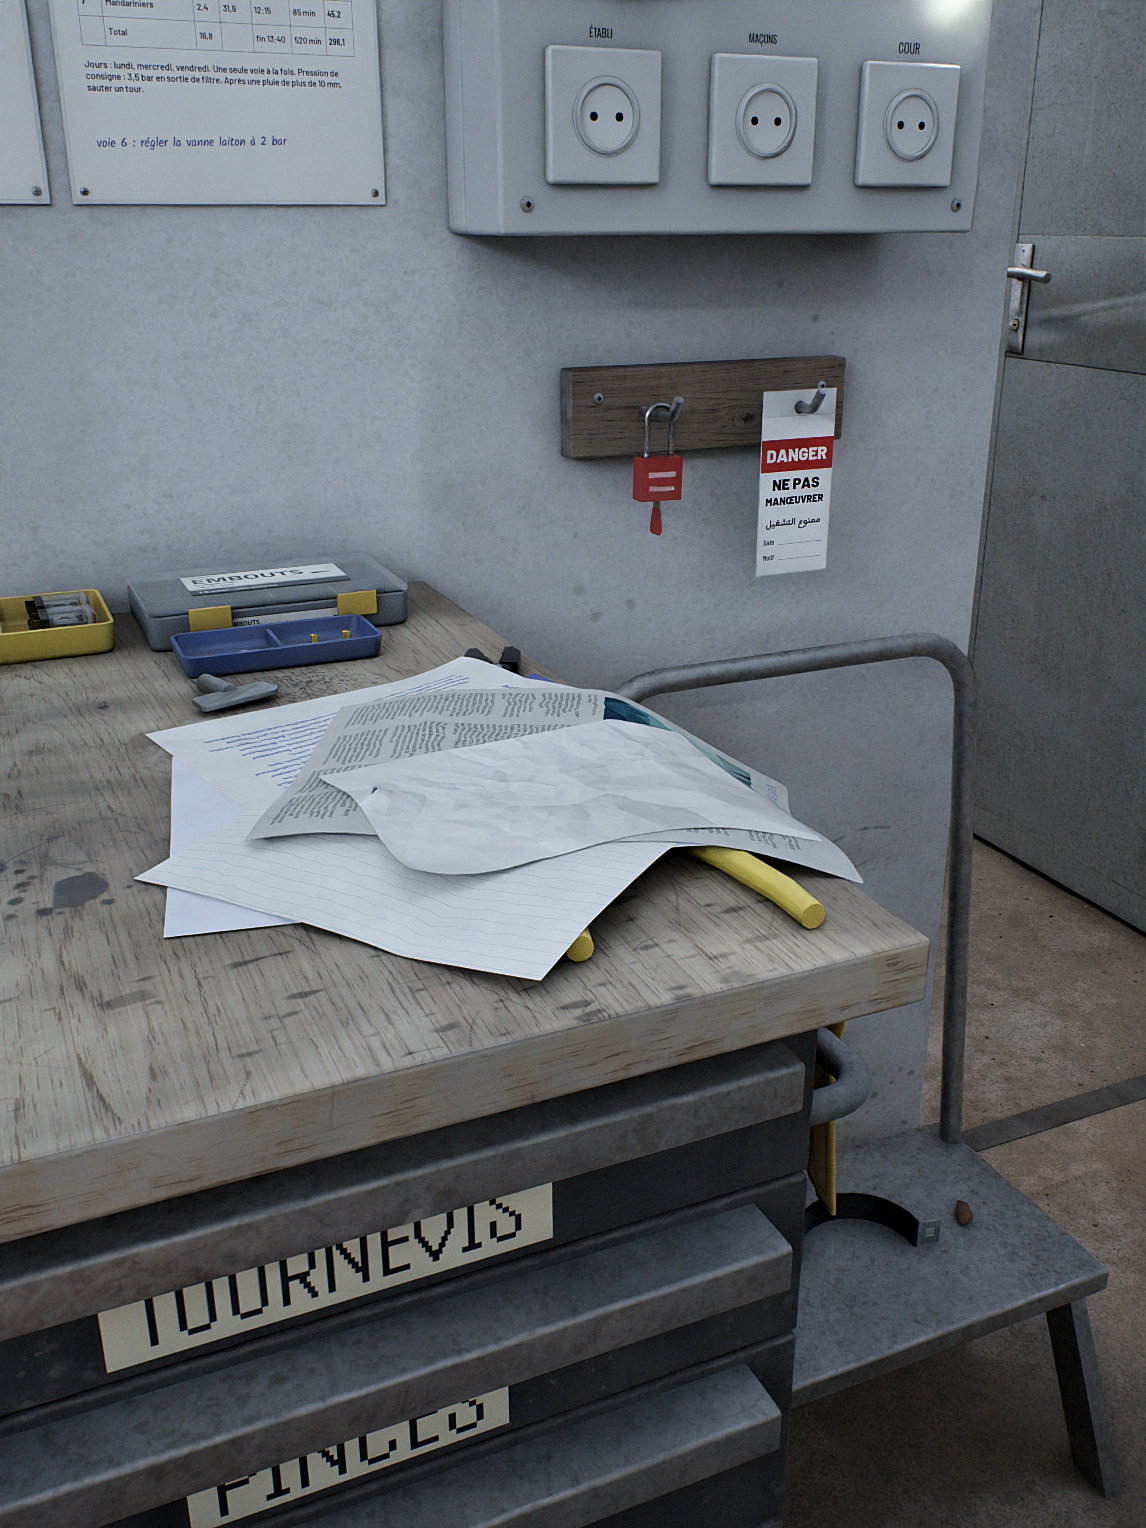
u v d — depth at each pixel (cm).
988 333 127.8
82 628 92.5
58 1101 46.7
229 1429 53.8
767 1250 63.1
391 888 59.8
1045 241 231.9
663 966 55.1
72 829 67.3
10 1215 44.3
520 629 118.3
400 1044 49.9
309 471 106.5
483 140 95.6
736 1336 68.8
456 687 83.3
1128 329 218.8
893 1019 152.6
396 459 109.0
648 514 119.6
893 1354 118.8
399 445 108.7
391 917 58.1
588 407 111.9
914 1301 124.1
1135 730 230.3
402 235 103.5
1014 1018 212.5
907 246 121.3
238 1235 50.7
